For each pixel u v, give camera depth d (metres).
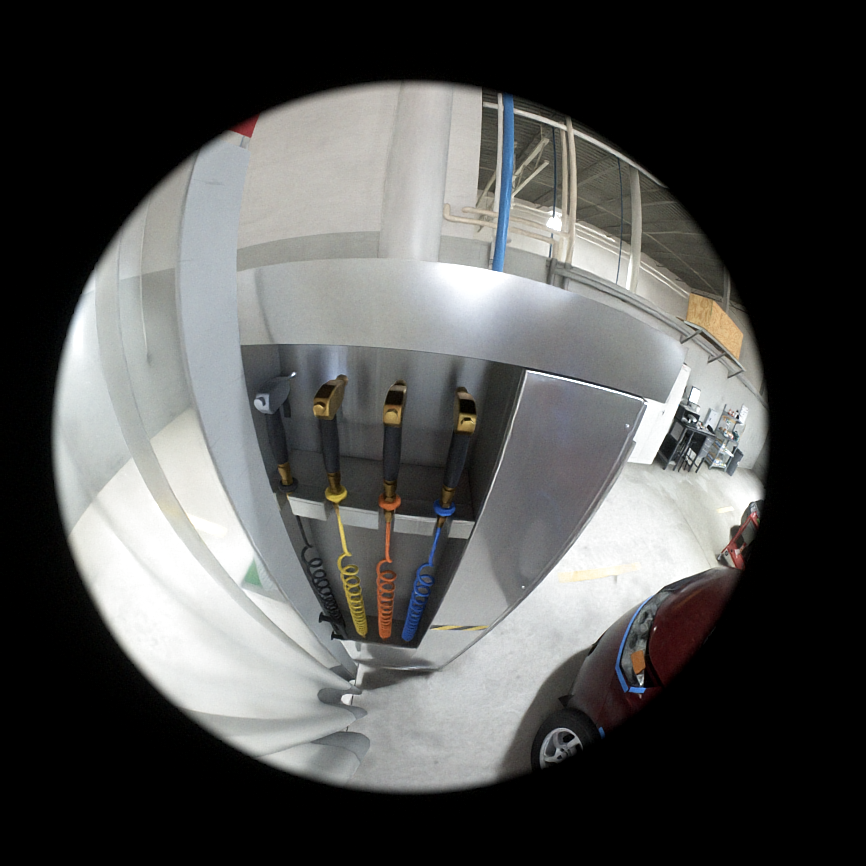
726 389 2.649
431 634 0.739
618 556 1.910
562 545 0.430
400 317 0.225
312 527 0.673
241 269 2.724
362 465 0.510
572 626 1.400
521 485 0.351
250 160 1.702
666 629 0.519
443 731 0.828
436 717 0.920
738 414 2.805
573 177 1.648
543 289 0.190
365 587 0.843
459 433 0.336
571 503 0.365
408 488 0.468
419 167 0.292
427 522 0.412
